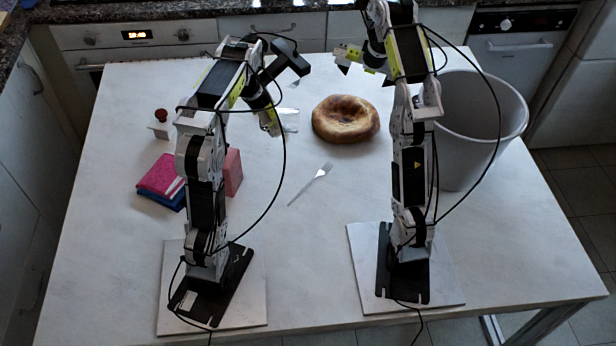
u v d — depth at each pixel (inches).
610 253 81.66
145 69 62.13
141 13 63.12
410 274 42.29
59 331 39.29
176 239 44.83
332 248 45.21
